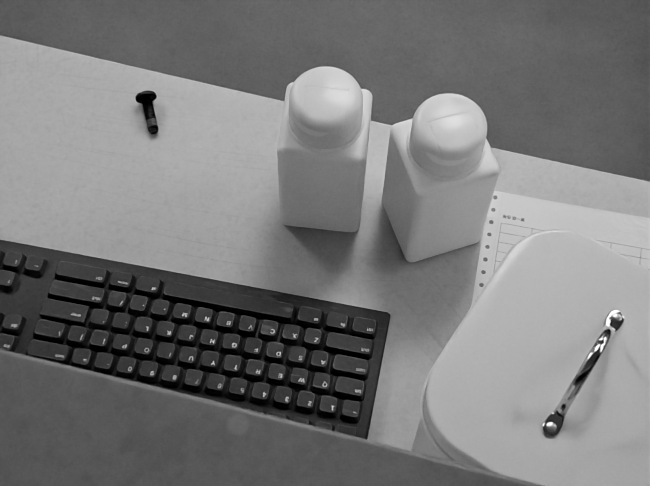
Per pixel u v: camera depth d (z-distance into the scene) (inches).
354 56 83.10
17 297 39.99
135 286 40.02
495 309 30.17
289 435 13.35
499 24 84.44
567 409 28.72
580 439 28.71
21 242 41.45
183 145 43.26
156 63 82.59
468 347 29.70
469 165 36.57
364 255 41.41
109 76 44.52
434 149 35.78
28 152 43.03
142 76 44.54
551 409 29.03
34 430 13.34
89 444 13.28
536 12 84.92
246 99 44.17
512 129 80.65
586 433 28.78
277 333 39.41
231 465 13.19
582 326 30.00
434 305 40.61
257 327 39.63
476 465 28.57
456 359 29.56
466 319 30.04
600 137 80.45
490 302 30.25
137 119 43.72
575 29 84.31
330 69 36.89
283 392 38.28
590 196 42.56
